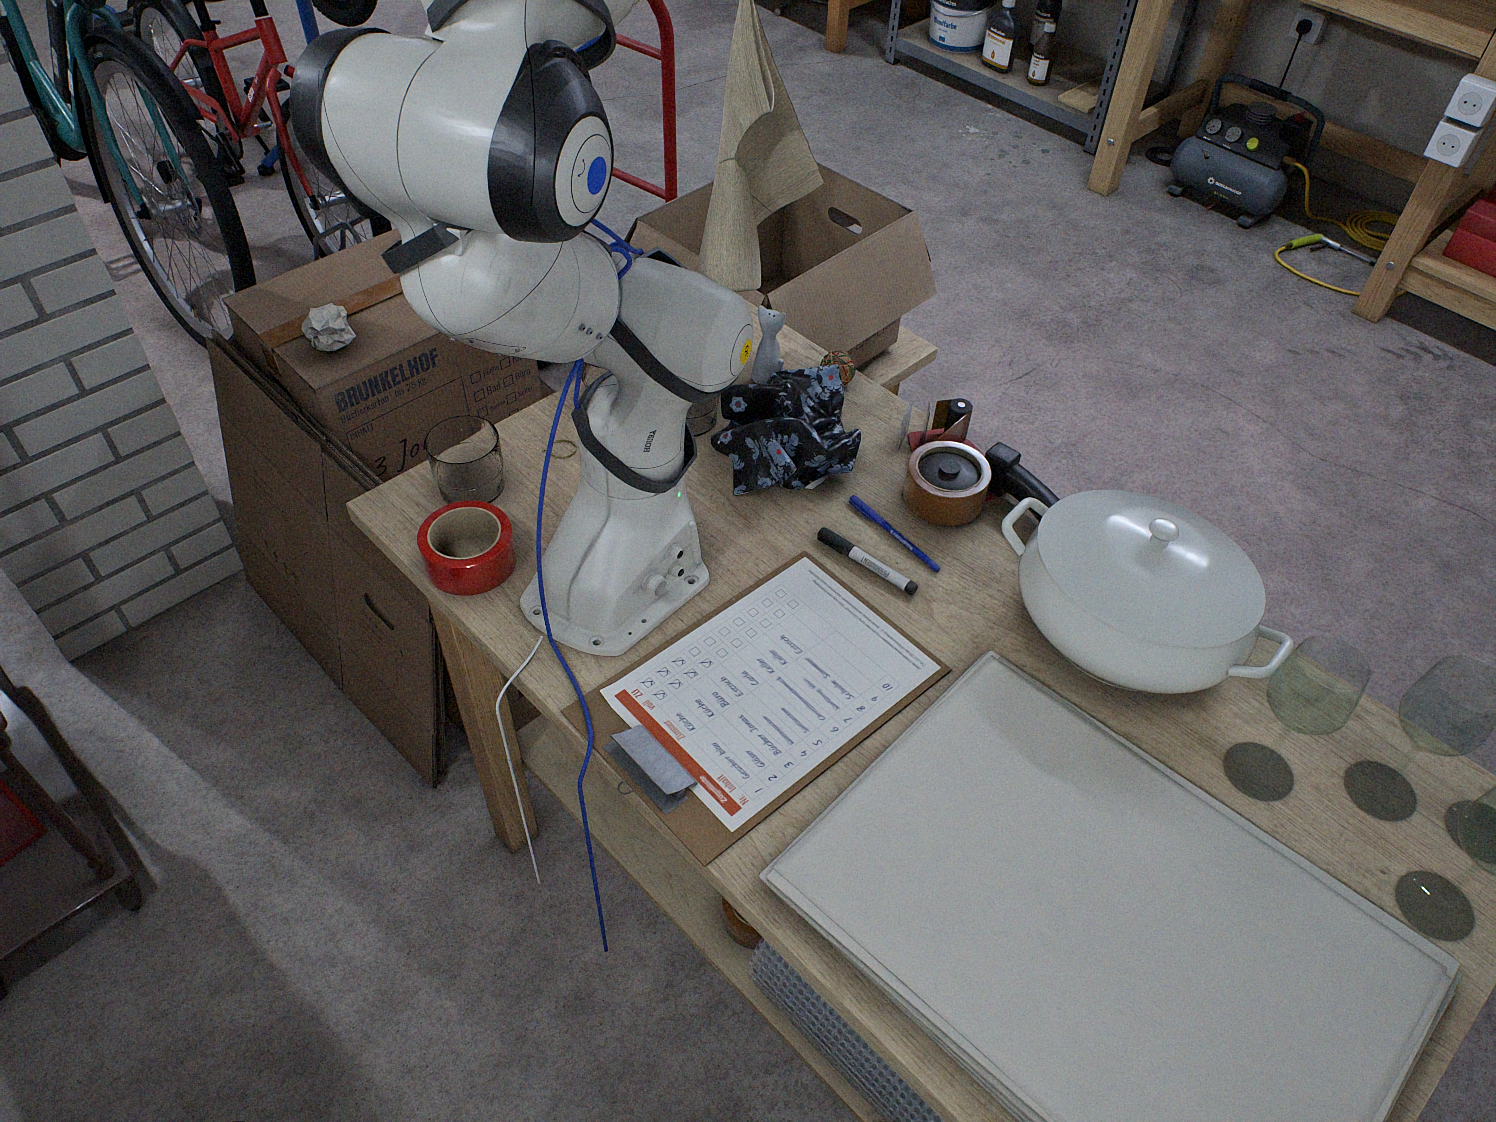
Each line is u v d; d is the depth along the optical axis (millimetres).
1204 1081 891
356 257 1961
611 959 1782
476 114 668
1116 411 2737
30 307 1725
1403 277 2924
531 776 2002
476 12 687
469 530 1291
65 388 1835
